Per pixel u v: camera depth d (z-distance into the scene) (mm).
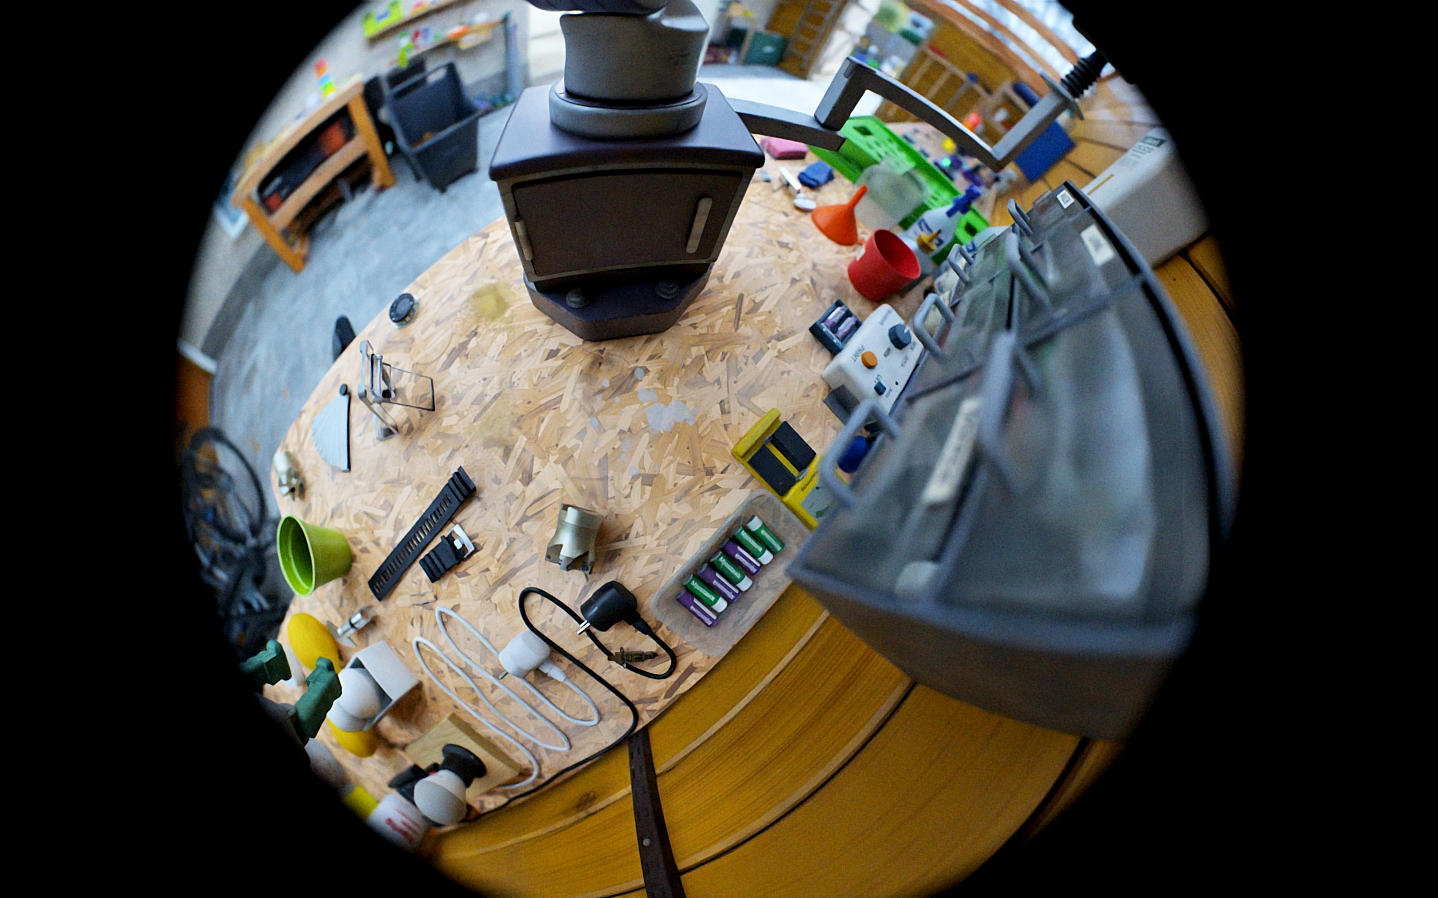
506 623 254
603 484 320
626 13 82
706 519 335
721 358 386
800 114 244
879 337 394
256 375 666
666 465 340
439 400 294
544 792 189
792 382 401
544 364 335
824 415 400
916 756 83
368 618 180
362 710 90
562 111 146
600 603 257
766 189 498
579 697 248
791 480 346
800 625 277
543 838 98
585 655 266
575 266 273
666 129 172
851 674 178
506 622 254
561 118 152
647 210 231
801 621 282
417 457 271
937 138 1280
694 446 352
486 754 170
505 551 276
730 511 343
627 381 353
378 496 243
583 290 308
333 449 226
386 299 1124
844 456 370
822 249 484
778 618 315
